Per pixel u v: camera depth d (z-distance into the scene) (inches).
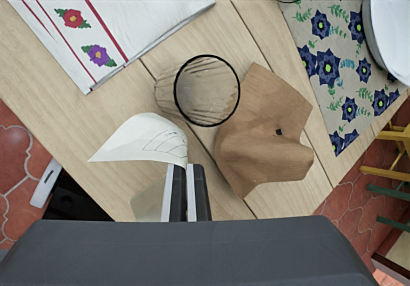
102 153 6.61
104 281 2.23
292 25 14.90
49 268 2.31
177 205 3.99
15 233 39.26
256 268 2.41
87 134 11.50
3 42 9.73
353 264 2.41
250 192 15.25
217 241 2.73
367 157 70.36
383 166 74.24
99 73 11.17
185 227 2.91
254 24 14.01
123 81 11.82
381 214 77.35
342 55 16.84
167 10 11.56
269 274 2.34
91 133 11.57
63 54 10.55
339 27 16.47
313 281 2.28
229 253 2.58
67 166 11.32
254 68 13.61
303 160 13.30
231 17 13.44
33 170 39.37
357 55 17.45
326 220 3.01
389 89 19.40
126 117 12.08
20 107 10.29
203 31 12.96
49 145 10.93
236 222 2.99
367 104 18.46
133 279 2.27
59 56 10.50
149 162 12.76
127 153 6.20
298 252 2.57
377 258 76.70
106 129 11.80
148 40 11.76
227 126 13.83
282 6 14.51
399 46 18.48
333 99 16.91
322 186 17.59
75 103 11.14
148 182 12.86
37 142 39.15
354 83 17.58
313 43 15.70
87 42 10.84
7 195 38.24
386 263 73.99
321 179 17.45
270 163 13.61
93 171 11.79
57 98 10.83
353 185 69.40
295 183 16.53
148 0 11.48
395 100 19.95
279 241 2.72
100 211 36.93
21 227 39.52
